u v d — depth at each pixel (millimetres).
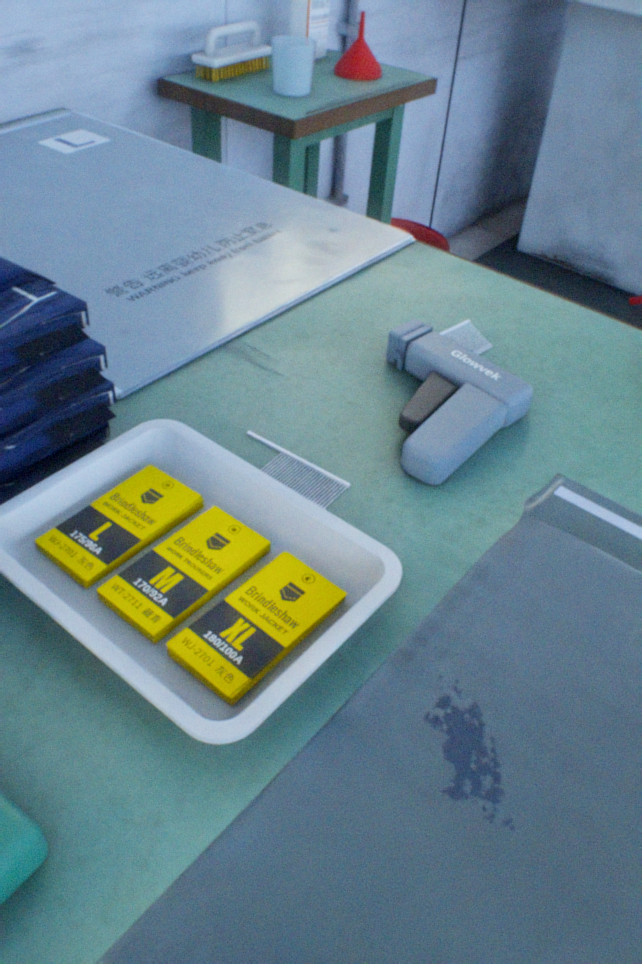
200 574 438
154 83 1414
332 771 367
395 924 317
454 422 536
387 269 755
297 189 1381
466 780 367
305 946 309
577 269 2413
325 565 459
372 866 335
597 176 2235
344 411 579
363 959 306
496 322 692
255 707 362
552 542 490
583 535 497
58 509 471
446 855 340
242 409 574
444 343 605
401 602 447
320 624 428
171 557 446
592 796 364
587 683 412
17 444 471
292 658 410
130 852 333
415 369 608
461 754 377
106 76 1330
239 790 358
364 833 345
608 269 2349
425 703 398
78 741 370
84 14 1243
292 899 322
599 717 397
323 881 329
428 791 362
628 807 361
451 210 2530
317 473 524
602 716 397
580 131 2202
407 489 519
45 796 349
